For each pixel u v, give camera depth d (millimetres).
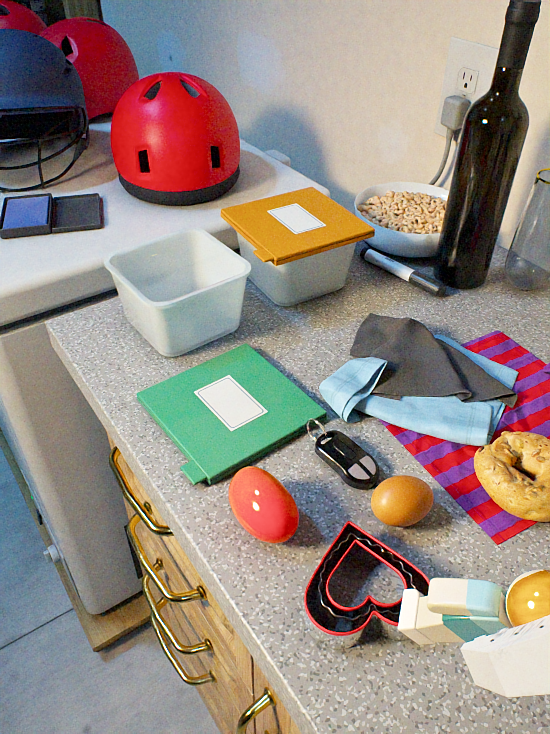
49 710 1244
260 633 448
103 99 1238
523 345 711
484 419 607
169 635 846
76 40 1195
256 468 510
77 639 1355
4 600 1424
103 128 1230
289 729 631
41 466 990
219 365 662
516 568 490
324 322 742
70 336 717
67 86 1011
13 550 1524
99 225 903
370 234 738
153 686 1281
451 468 568
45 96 978
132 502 669
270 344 708
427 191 936
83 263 836
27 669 1305
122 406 628
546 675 218
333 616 435
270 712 675
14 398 888
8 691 1271
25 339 841
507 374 667
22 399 894
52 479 1017
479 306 771
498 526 520
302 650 439
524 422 614
